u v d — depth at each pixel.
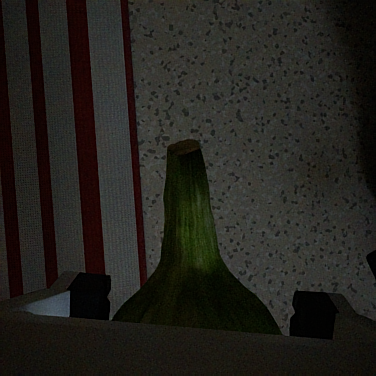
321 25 0.268
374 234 0.274
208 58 0.257
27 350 0.080
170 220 0.139
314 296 0.136
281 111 0.265
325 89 0.269
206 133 0.258
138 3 0.251
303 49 0.266
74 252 0.244
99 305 0.130
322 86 0.268
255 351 0.085
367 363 0.084
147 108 0.252
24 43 0.239
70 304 0.128
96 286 0.132
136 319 0.132
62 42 0.242
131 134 0.249
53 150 0.242
